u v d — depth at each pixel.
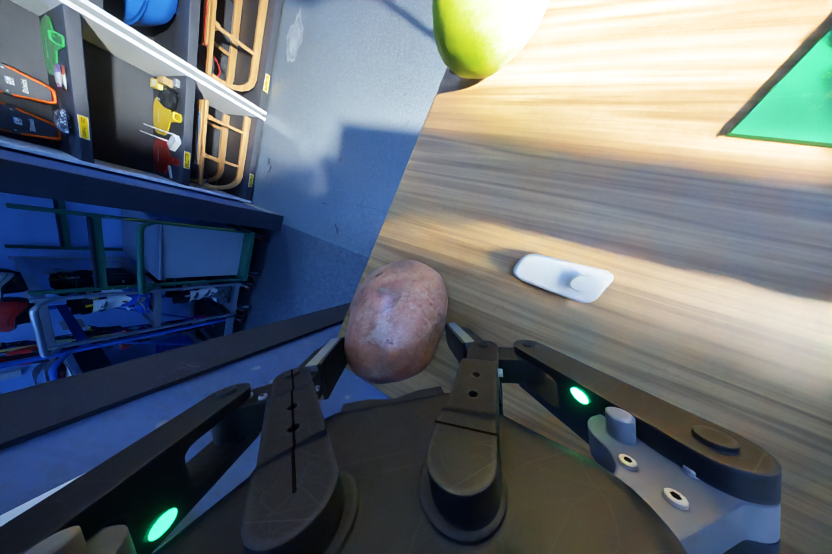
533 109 0.135
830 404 0.101
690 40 0.104
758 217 0.103
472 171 0.156
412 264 0.132
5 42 0.988
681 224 0.114
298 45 1.324
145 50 1.037
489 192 0.153
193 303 2.185
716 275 0.111
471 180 0.157
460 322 0.177
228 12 1.441
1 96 1.040
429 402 0.054
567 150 0.130
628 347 0.131
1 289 1.157
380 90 1.128
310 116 1.363
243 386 0.070
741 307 0.109
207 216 1.242
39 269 1.391
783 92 0.093
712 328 0.114
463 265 0.169
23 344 1.285
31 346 1.246
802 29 0.090
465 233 0.165
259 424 0.066
